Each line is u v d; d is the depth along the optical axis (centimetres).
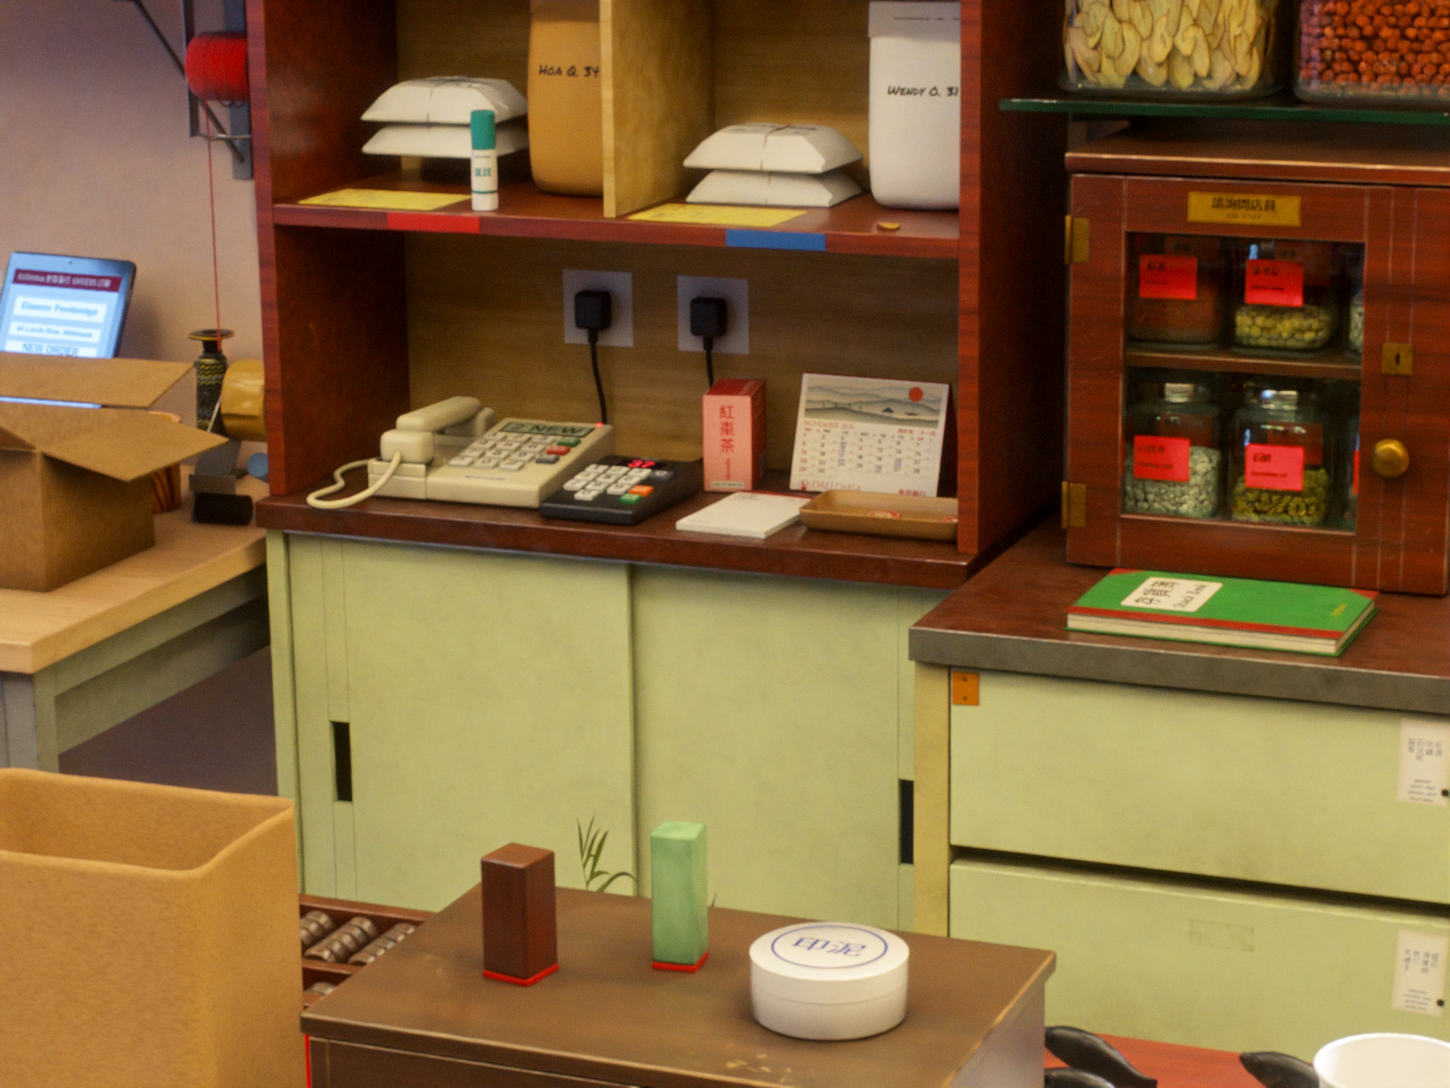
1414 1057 161.0
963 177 302.2
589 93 327.6
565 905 150.5
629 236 316.2
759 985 135.9
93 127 369.7
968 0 298.2
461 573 331.5
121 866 140.6
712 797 328.7
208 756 383.6
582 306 348.2
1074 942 288.8
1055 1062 181.5
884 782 321.2
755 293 343.1
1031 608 291.8
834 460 335.4
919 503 324.5
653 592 325.9
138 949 141.4
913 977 141.4
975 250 303.4
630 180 321.2
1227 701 278.4
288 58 330.7
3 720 310.8
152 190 368.8
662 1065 132.6
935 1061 132.6
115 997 142.5
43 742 310.3
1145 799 283.3
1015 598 295.2
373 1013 138.3
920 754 290.4
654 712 329.0
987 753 287.9
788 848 326.8
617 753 329.6
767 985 135.3
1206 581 293.6
